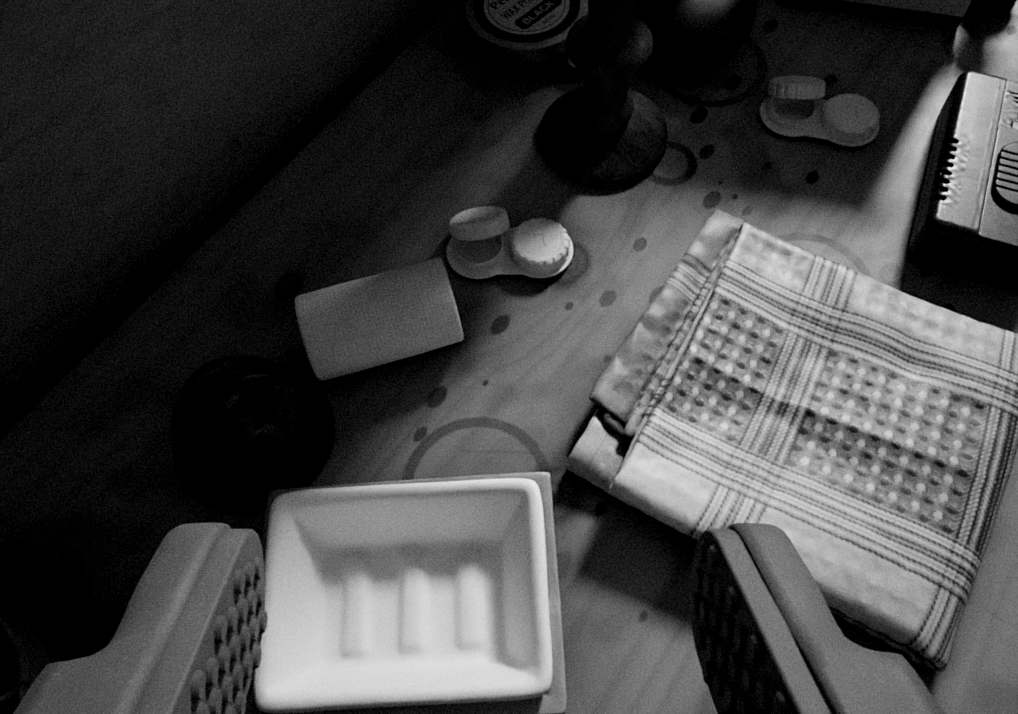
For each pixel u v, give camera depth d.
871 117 0.499
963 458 0.387
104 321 0.484
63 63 0.385
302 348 0.452
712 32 0.506
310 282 0.472
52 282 0.440
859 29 0.554
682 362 0.412
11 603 0.336
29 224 0.412
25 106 0.380
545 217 0.488
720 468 0.388
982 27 0.551
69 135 0.406
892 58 0.540
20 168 0.393
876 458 0.389
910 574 0.358
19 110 0.378
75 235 0.438
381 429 0.428
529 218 0.489
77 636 0.360
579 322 0.454
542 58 0.529
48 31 0.372
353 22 0.537
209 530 0.105
